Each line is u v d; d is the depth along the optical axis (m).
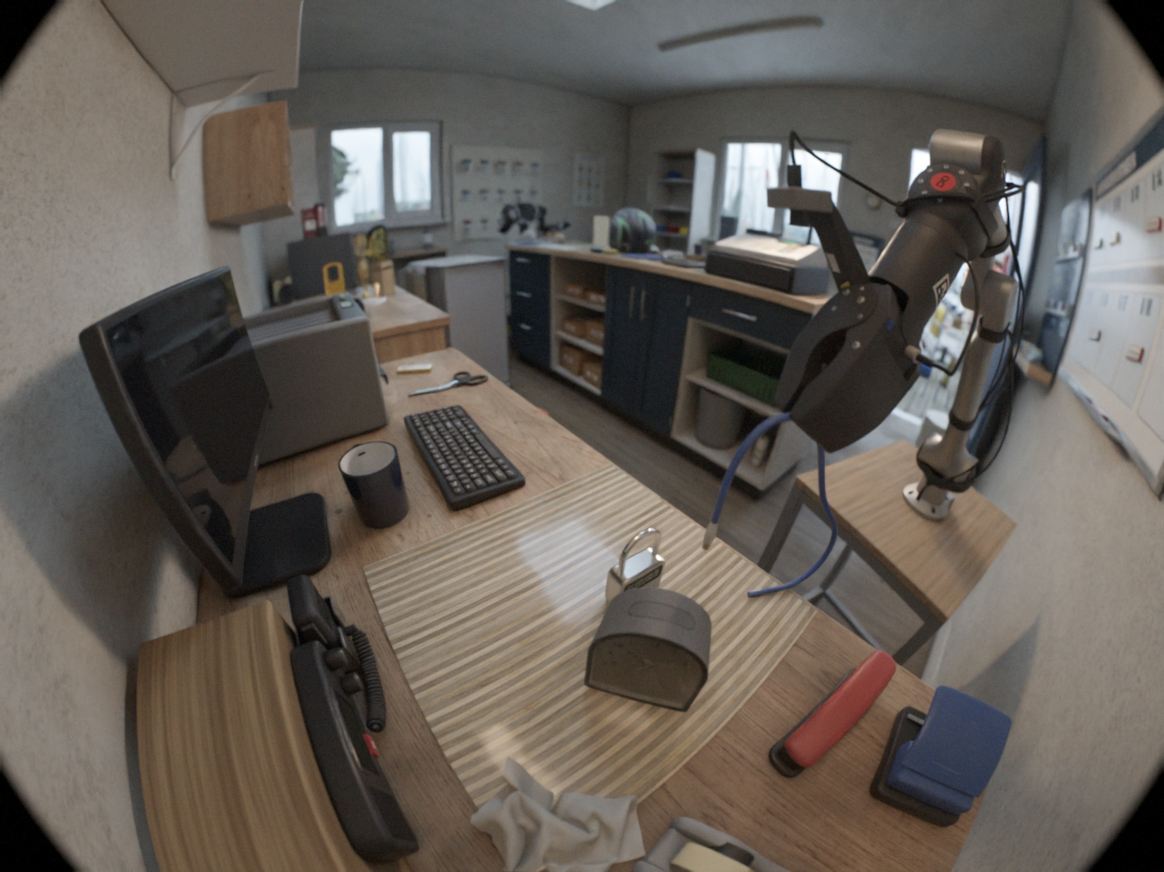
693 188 3.082
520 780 0.219
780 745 0.242
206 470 0.237
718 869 0.128
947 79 1.110
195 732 0.122
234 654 0.184
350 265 1.820
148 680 0.133
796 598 0.392
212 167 0.573
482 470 0.563
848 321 0.241
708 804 0.210
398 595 0.385
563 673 0.323
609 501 0.545
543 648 0.346
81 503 0.149
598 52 2.180
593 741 0.265
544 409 2.362
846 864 0.132
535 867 0.153
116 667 0.121
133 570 0.204
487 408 0.780
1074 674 0.186
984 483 1.332
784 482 1.781
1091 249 0.447
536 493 0.557
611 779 0.235
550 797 0.217
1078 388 0.516
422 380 0.896
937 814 0.130
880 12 0.846
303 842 0.094
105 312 0.219
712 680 0.313
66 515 0.124
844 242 0.229
